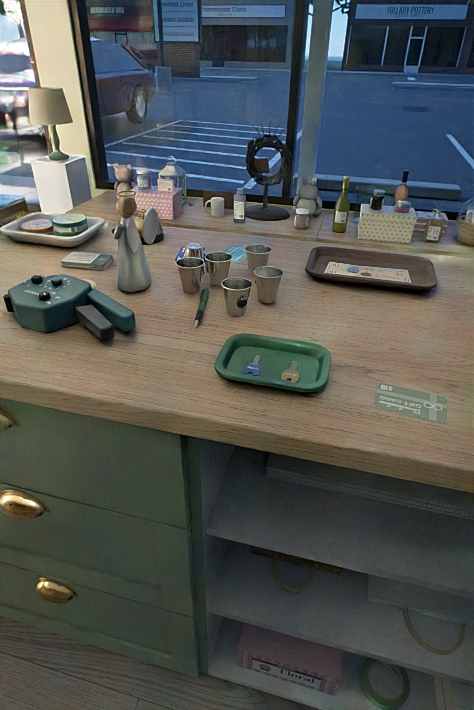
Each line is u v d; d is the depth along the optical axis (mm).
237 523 757
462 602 897
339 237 2459
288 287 840
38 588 944
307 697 997
